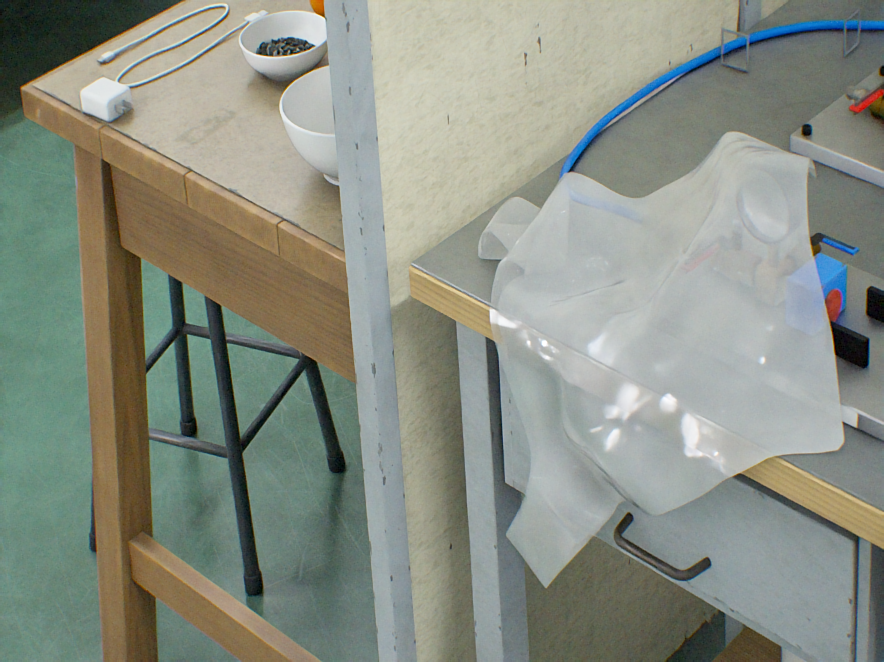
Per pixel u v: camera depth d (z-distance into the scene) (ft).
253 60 7.785
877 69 6.968
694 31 7.501
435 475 7.039
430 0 6.424
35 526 10.232
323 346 7.395
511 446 6.430
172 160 7.455
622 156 6.763
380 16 6.278
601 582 7.963
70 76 8.033
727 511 5.807
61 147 13.285
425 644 7.236
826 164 6.603
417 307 6.747
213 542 10.018
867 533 5.322
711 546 5.904
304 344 7.480
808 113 6.882
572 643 7.920
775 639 5.858
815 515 5.590
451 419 7.026
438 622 7.259
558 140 7.075
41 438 10.809
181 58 8.079
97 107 7.701
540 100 6.948
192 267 7.862
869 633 5.587
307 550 9.911
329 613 9.542
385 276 6.553
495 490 6.600
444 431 7.014
